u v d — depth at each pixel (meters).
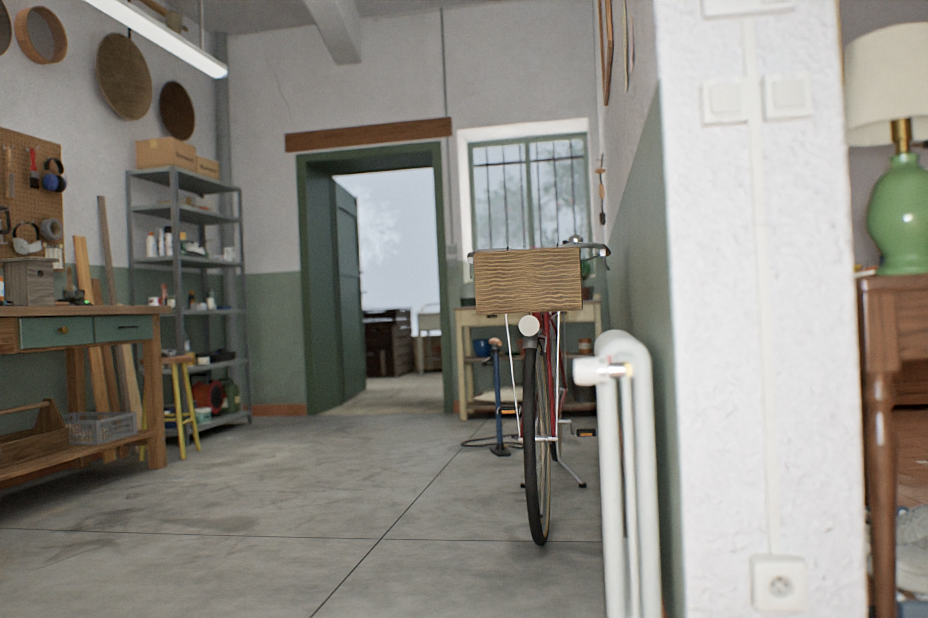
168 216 4.739
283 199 5.558
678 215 1.154
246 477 3.426
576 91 5.128
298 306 5.536
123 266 4.389
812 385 1.115
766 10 1.104
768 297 1.117
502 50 5.229
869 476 1.157
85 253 4.011
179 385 4.356
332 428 4.819
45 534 2.587
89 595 1.978
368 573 2.078
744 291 1.134
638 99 1.580
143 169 4.406
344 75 5.462
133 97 4.531
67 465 3.807
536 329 2.208
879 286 1.119
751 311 1.132
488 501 2.805
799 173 1.118
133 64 4.528
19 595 1.989
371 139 5.409
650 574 1.291
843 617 1.106
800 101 1.081
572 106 5.134
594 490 2.890
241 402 5.542
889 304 1.132
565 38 5.142
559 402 3.453
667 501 1.368
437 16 5.322
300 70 5.530
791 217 1.120
